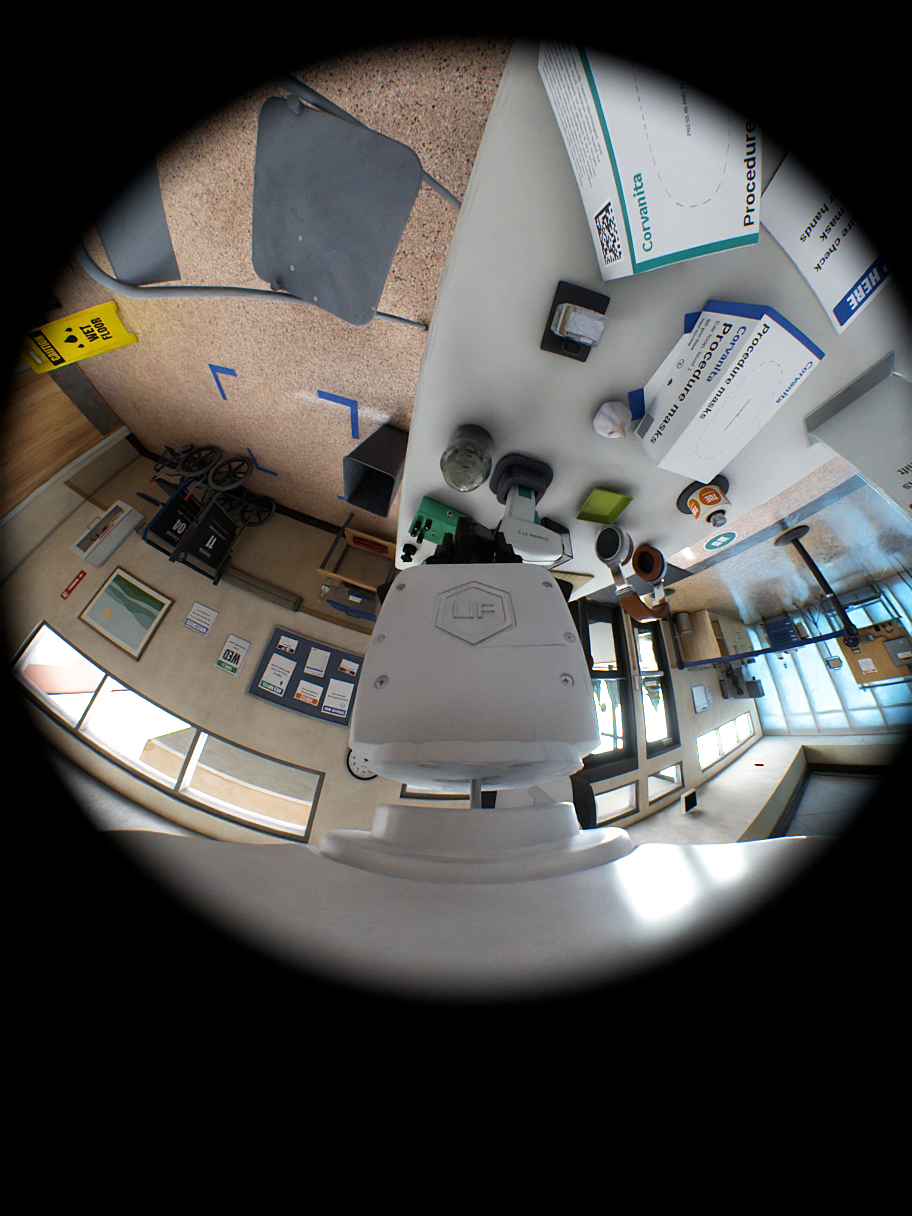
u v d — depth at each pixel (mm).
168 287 154
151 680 749
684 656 2799
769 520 1103
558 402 263
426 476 409
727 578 1894
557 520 455
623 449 296
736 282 102
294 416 1101
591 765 1584
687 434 179
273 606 1487
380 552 1980
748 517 1140
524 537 276
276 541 1780
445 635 82
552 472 349
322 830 742
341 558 1909
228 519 1419
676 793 1429
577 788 220
